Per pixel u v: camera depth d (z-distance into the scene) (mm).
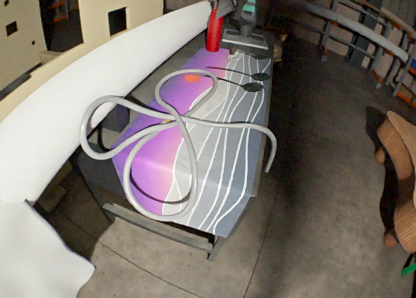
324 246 871
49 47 2417
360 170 1247
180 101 552
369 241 869
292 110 1640
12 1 1128
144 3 1037
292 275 775
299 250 861
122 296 662
